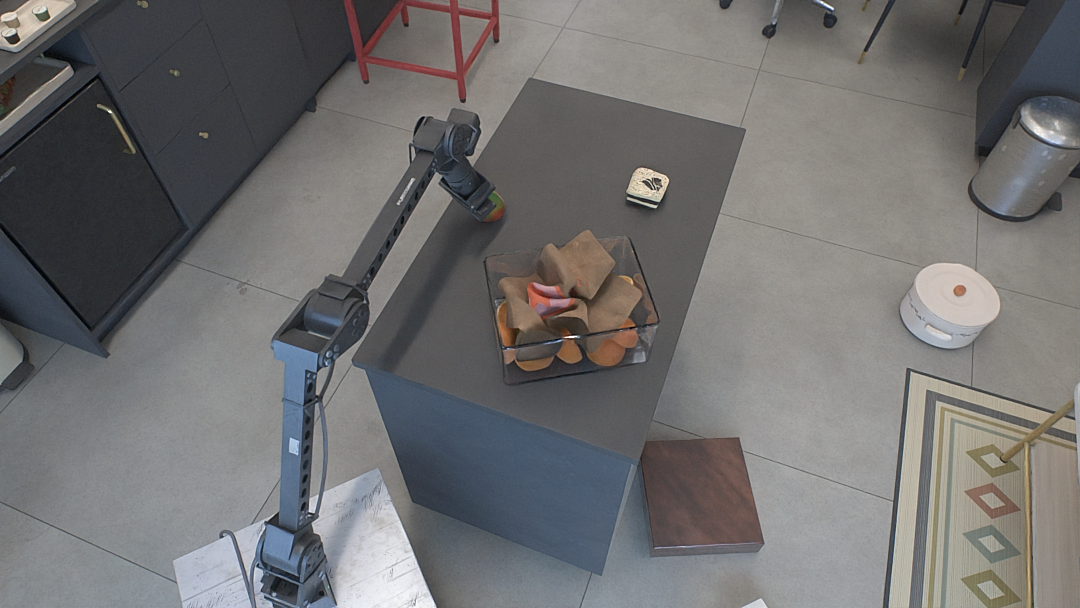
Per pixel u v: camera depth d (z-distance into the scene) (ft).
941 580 6.110
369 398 7.196
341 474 6.724
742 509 6.251
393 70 10.341
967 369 7.347
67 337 7.423
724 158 5.393
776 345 7.534
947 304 7.276
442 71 9.606
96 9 6.121
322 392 3.515
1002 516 6.431
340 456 6.831
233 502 6.571
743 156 9.233
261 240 8.444
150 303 7.912
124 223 7.191
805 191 8.857
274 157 9.281
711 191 5.190
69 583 6.159
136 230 7.365
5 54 5.671
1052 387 7.218
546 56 10.513
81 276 6.889
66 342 7.575
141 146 7.130
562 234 4.956
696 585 6.114
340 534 4.355
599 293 4.335
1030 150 7.842
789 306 7.830
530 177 5.287
